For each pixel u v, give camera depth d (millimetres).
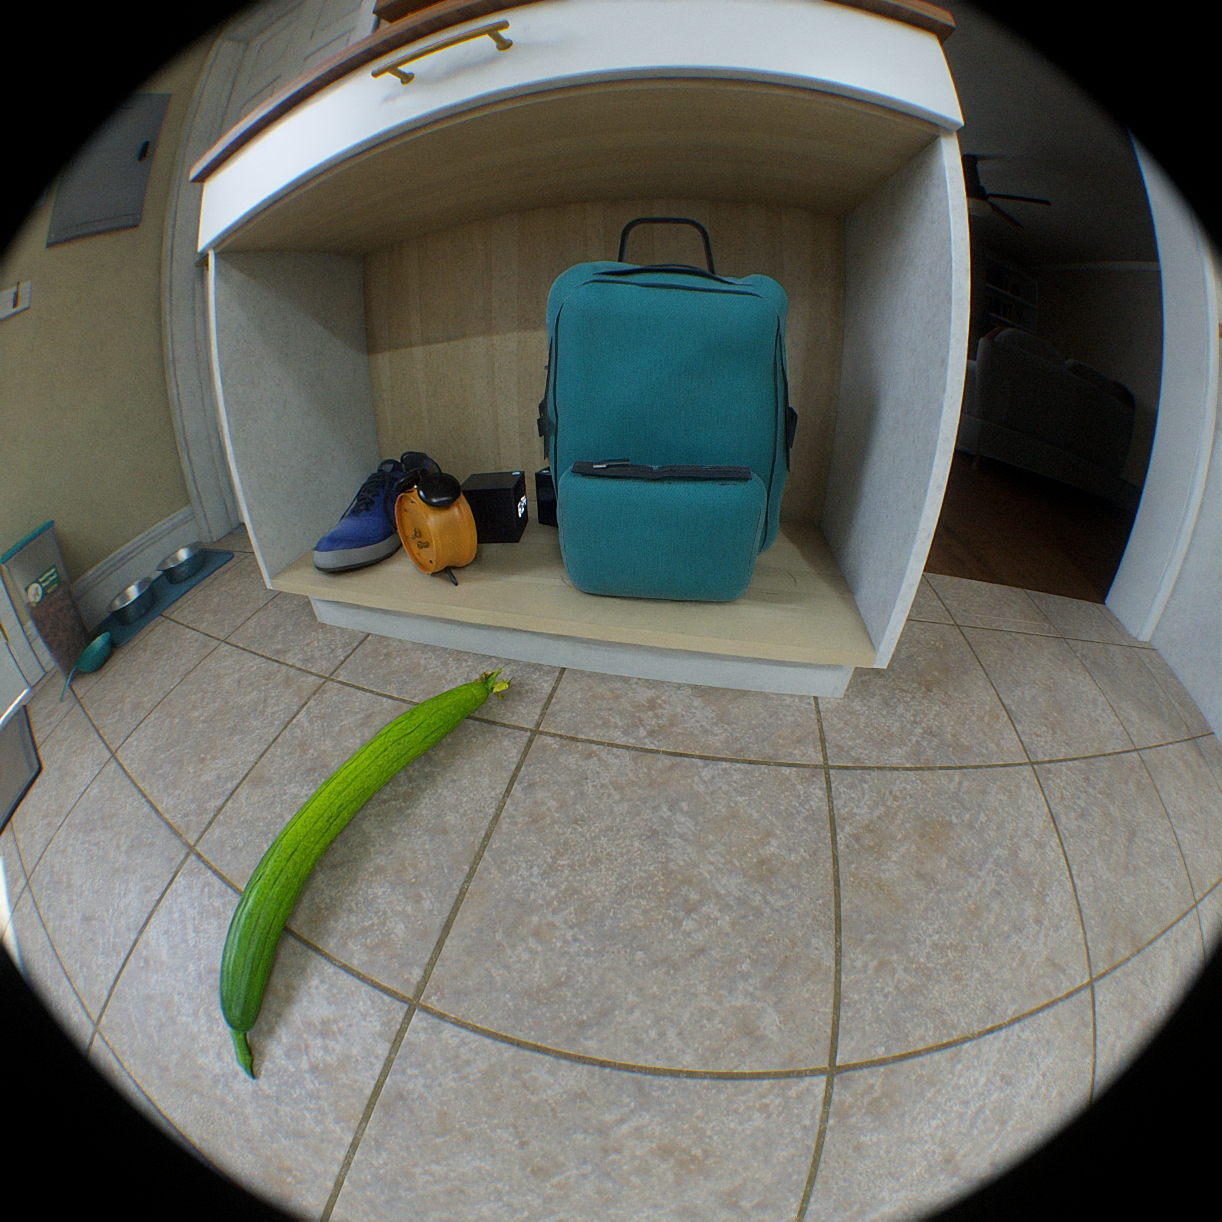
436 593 494
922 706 491
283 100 127
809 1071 163
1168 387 311
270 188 212
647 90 171
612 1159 112
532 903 316
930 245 216
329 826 320
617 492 381
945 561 861
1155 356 1157
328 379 575
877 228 308
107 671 492
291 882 261
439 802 401
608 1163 109
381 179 274
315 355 530
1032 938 187
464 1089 159
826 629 428
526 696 540
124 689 462
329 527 656
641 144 275
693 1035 209
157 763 359
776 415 381
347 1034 177
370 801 392
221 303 322
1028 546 979
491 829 381
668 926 297
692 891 325
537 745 474
